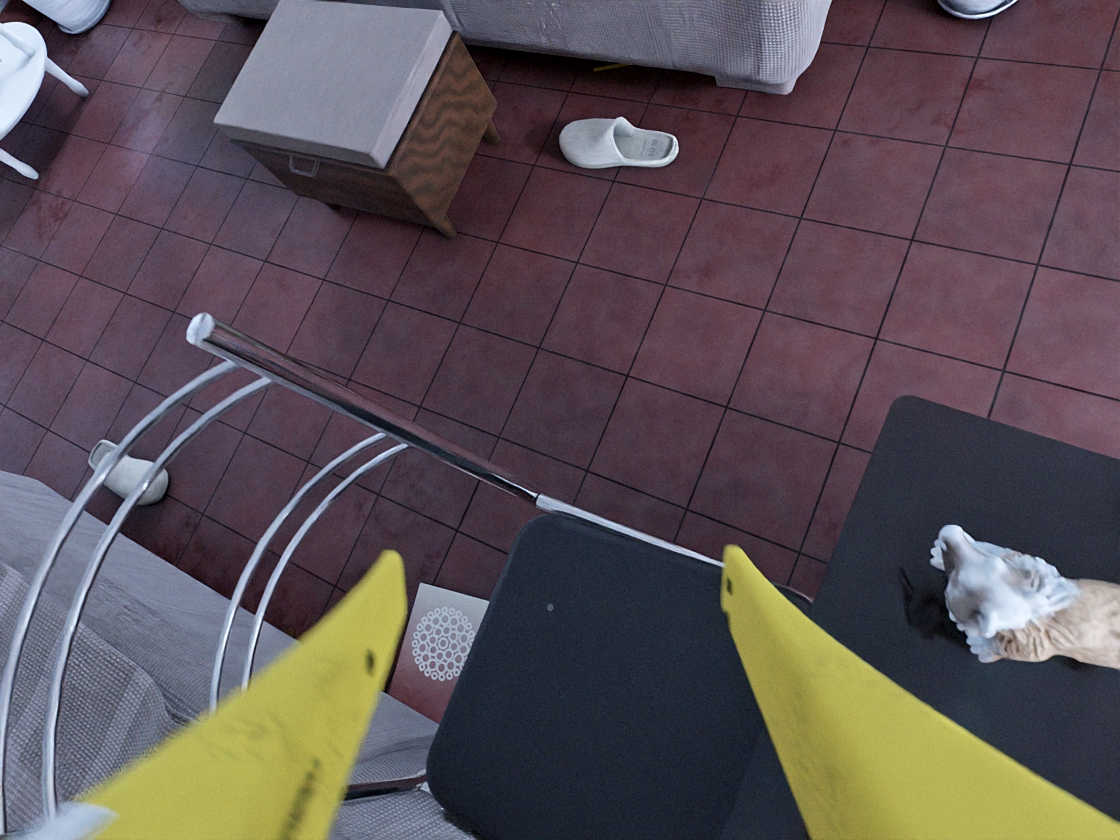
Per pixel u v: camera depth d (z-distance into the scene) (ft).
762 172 4.601
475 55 5.724
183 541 5.151
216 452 5.307
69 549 3.647
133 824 0.262
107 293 6.237
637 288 4.628
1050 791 0.274
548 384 4.617
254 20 6.776
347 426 5.009
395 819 2.476
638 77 5.147
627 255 4.726
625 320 4.584
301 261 5.630
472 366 4.839
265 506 5.019
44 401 6.066
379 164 4.250
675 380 4.354
